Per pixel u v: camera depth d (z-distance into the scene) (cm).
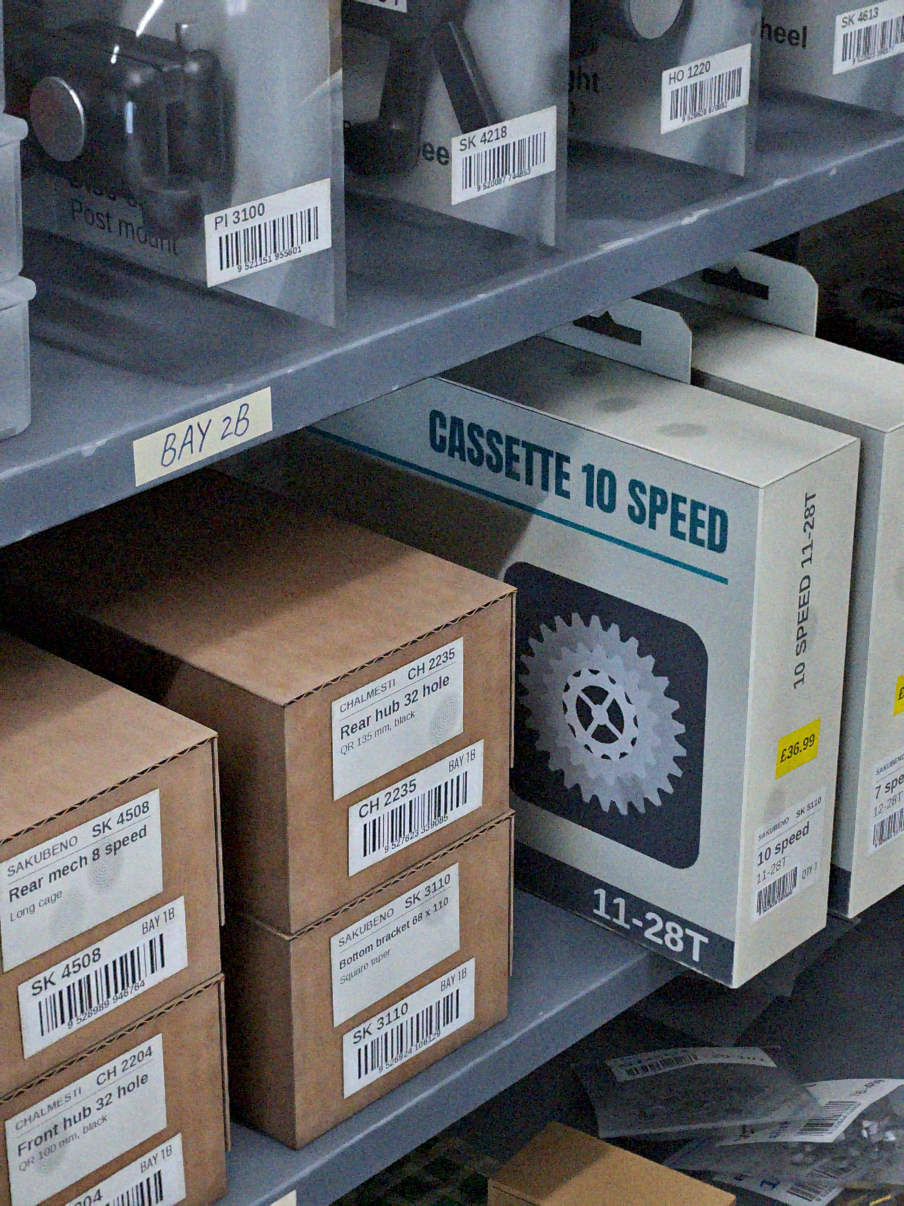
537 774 101.4
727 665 93.2
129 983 81.3
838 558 94.5
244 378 76.3
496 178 82.2
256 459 127.8
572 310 85.7
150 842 80.1
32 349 78.3
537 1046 96.9
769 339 101.3
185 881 81.9
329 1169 90.0
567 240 86.7
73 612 88.4
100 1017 80.9
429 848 90.3
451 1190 135.2
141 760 79.4
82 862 78.2
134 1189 84.3
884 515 95.2
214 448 75.7
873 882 102.7
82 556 91.5
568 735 99.6
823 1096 134.7
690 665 94.4
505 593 89.2
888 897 159.4
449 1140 138.8
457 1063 94.4
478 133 81.0
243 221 75.0
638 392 96.7
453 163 80.6
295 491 105.4
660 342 97.8
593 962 99.8
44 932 77.9
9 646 85.8
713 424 94.1
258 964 87.9
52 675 84.1
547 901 103.5
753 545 90.6
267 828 85.2
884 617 97.3
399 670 86.1
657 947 100.2
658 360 98.1
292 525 93.8
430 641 87.0
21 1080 79.2
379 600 88.6
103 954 80.0
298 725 83.4
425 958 91.9
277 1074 89.2
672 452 92.0
